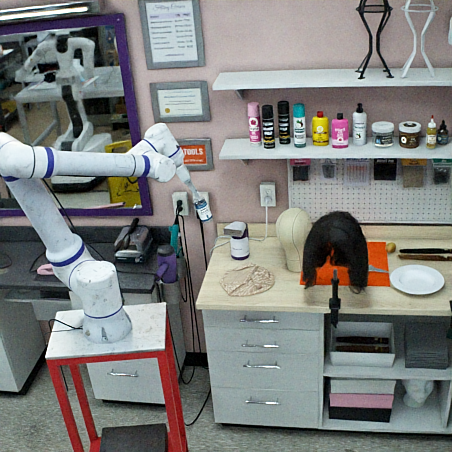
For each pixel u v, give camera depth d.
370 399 3.120
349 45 2.737
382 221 3.108
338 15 2.679
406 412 3.213
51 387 3.827
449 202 2.987
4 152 2.251
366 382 3.075
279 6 2.711
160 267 3.013
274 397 3.164
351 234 2.485
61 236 2.582
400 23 2.641
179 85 2.978
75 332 2.718
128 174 2.515
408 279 2.837
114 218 3.445
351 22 2.683
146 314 2.776
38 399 3.747
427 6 2.579
